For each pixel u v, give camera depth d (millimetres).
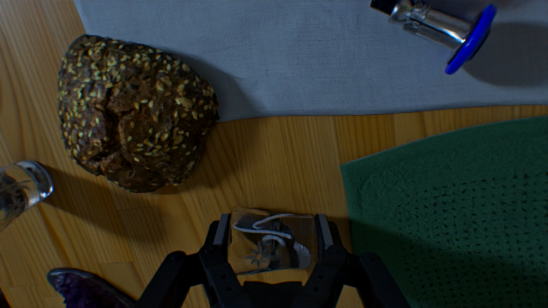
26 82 251
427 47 202
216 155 248
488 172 217
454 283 249
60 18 231
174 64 210
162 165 227
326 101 221
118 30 227
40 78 248
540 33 190
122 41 213
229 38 218
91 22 228
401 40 203
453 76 205
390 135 223
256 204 256
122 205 276
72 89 206
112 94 203
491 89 204
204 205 264
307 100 223
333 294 176
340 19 204
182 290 192
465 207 228
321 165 238
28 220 297
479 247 236
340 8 202
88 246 296
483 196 223
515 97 203
